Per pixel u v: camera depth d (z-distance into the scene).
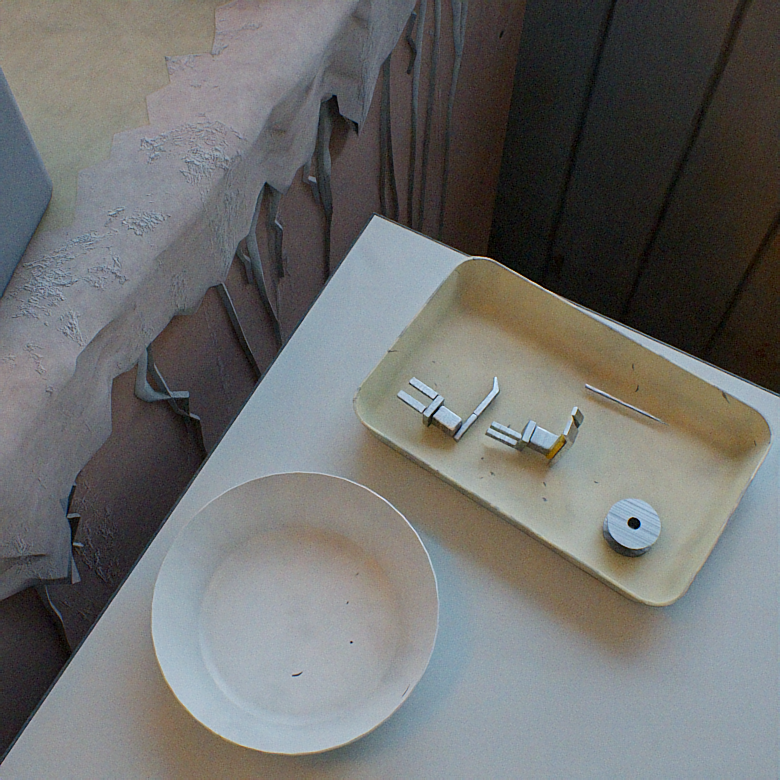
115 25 0.496
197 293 0.507
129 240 0.437
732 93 0.969
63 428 0.442
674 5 0.923
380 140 0.673
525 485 0.497
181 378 0.558
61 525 0.486
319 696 0.454
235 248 0.527
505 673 0.459
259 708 0.452
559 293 1.369
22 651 0.532
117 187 0.451
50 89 0.479
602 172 1.142
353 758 0.444
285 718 0.450
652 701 0.454
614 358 0.518
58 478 0.462
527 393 0.518
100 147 0.464
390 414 0.514
